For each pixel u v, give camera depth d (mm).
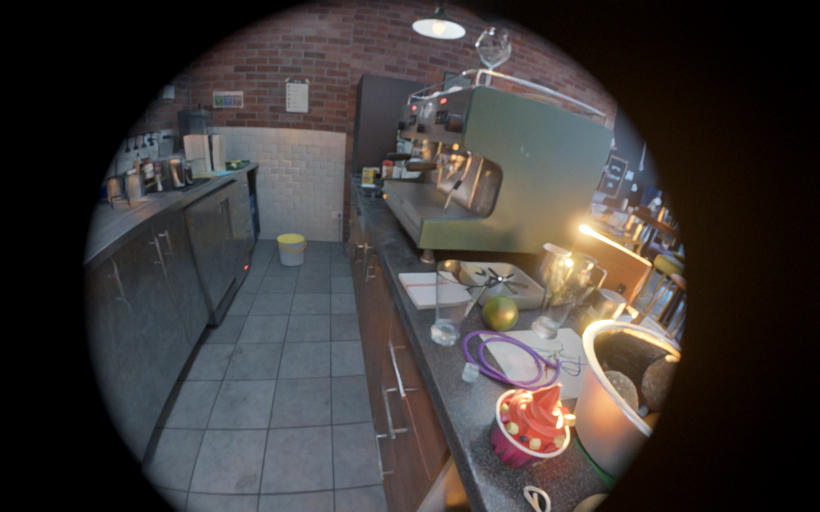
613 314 539
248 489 966
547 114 595
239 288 2192
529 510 262
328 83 2394
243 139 2524
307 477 1047
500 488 285
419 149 1040
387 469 884
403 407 691
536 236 789
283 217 3039
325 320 1962
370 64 2357
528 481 292
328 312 2049
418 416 572
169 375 1174
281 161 2713
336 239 3297
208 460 1031
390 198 1109
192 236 1389
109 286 787
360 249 1688
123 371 844
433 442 485
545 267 696
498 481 292
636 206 3782
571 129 623
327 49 2222
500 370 454
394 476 783
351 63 2327
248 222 2501
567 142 641
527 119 597
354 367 1606
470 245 767
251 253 2781
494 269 756
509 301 519
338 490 1019
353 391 1457
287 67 2250
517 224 755
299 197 2951
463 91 601
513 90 2663
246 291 2167
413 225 802
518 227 761
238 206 2081
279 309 2013
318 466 1093
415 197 981
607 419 274
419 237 733
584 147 654
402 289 657
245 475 1011
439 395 402
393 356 641
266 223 3040
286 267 2597
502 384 427
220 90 2233
